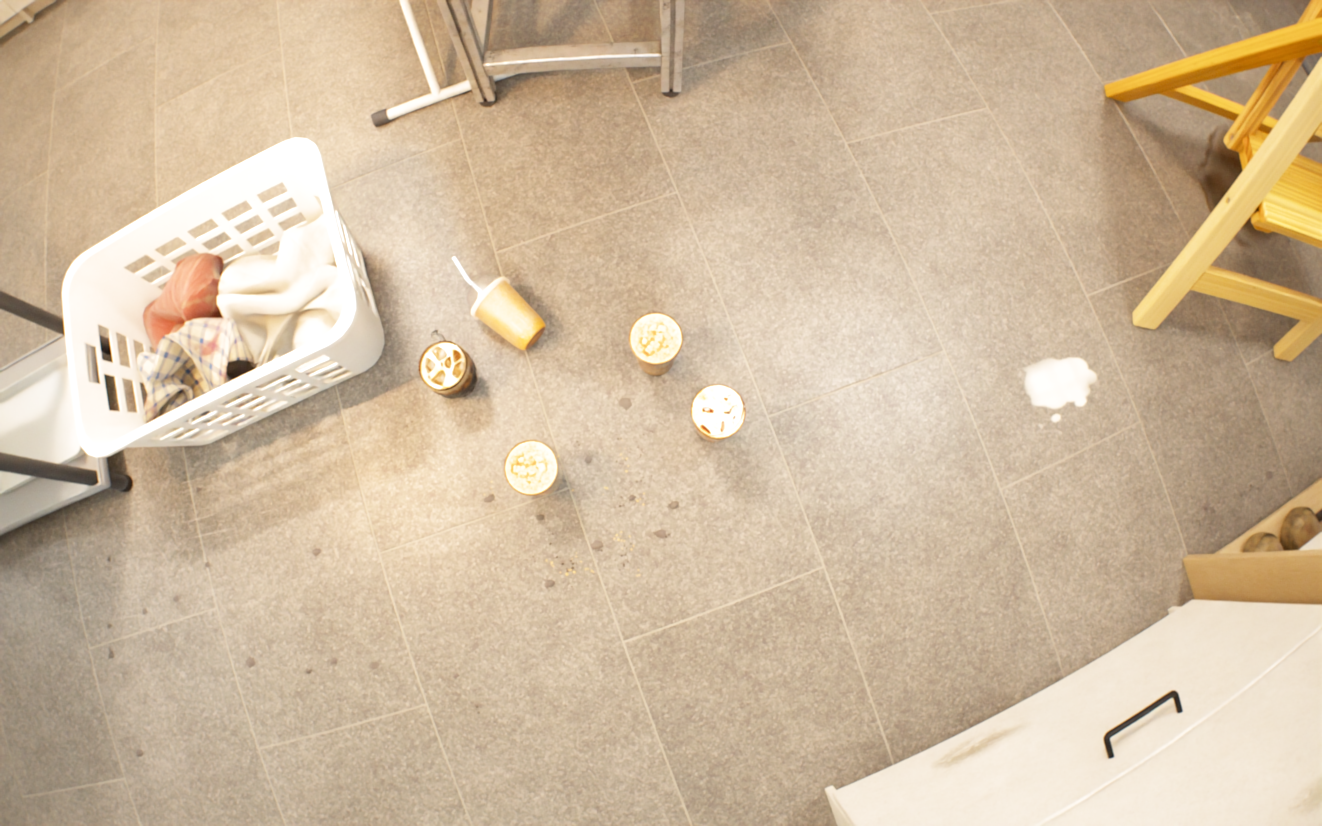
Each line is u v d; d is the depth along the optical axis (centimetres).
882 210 130.7
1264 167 87.9
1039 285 127.7
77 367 97.2
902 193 131.5
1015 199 131.7
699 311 126.2
